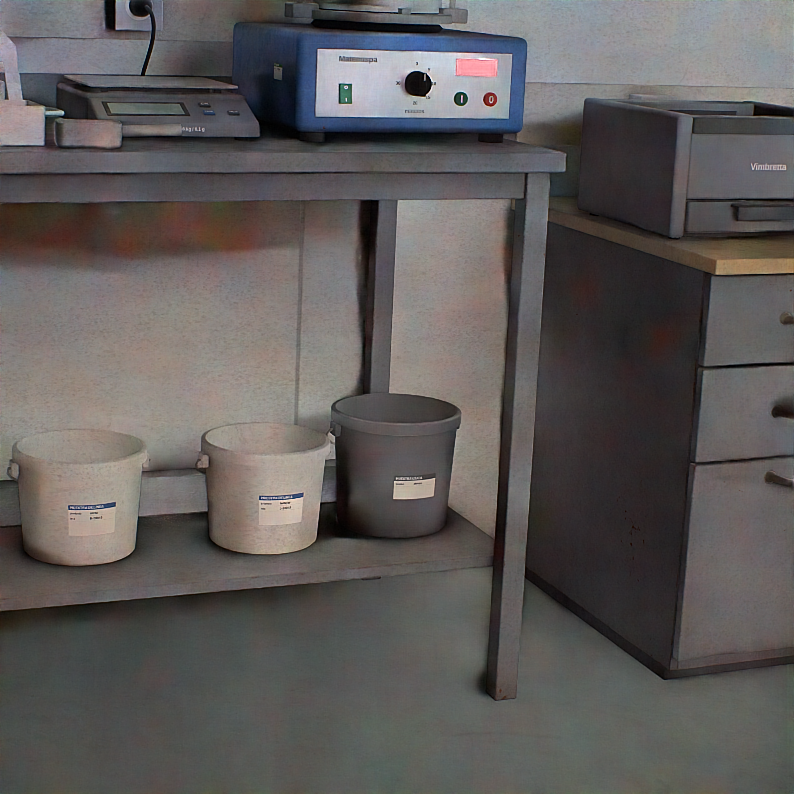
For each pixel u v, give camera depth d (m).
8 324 3.151
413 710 2.874
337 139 2.749
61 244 3.153
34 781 2.564
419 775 2.642
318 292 3.359
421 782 2.620
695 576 2.956
